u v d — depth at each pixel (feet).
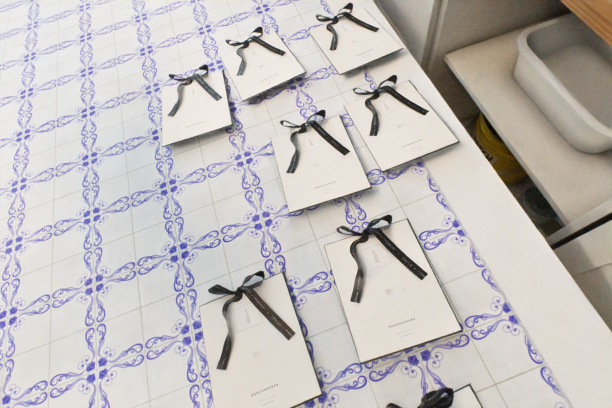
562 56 2.652
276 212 1.536
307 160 1.593
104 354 1.359
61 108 2.031
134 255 1.535
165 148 1.787
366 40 1.881
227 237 1.514
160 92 1.978
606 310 1.842
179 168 1.717
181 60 2.078
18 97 2.128
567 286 1.249
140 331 1.380
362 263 1.355
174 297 1.424
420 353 1.213
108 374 1.323
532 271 1.287
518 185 3.527
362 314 1.253
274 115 1.788
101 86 2.070
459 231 1.388
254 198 1.583
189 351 1.321
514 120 2.475
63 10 2.494
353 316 1.254
